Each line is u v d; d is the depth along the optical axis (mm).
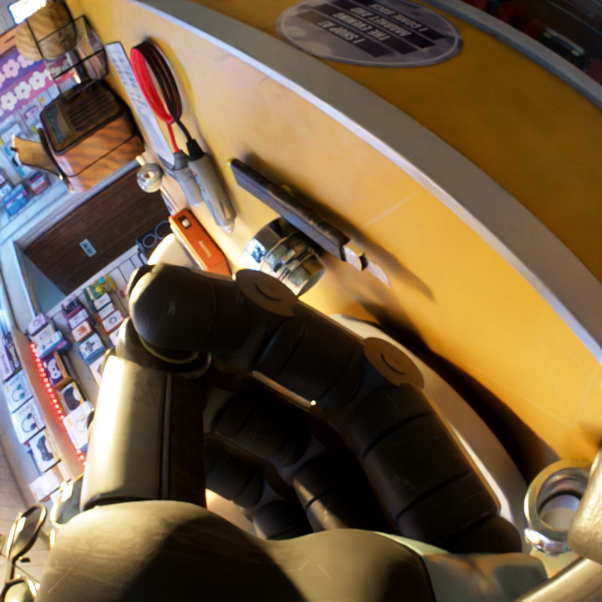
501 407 177
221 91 225
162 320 96
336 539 60
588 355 108
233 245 469
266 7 211
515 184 138
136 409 94
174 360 114
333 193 196
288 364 114
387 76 169
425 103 159
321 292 306
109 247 3684
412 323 210
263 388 132
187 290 99
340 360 114
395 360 122
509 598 57
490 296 140
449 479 90
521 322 132
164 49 254
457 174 130
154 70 260
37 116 2755
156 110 331
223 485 138
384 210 168
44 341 2331
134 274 104
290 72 160
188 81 258
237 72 192
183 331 99
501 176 139
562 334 115
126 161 559
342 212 200
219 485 138
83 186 537
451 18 201
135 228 3751
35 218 2998
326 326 117
